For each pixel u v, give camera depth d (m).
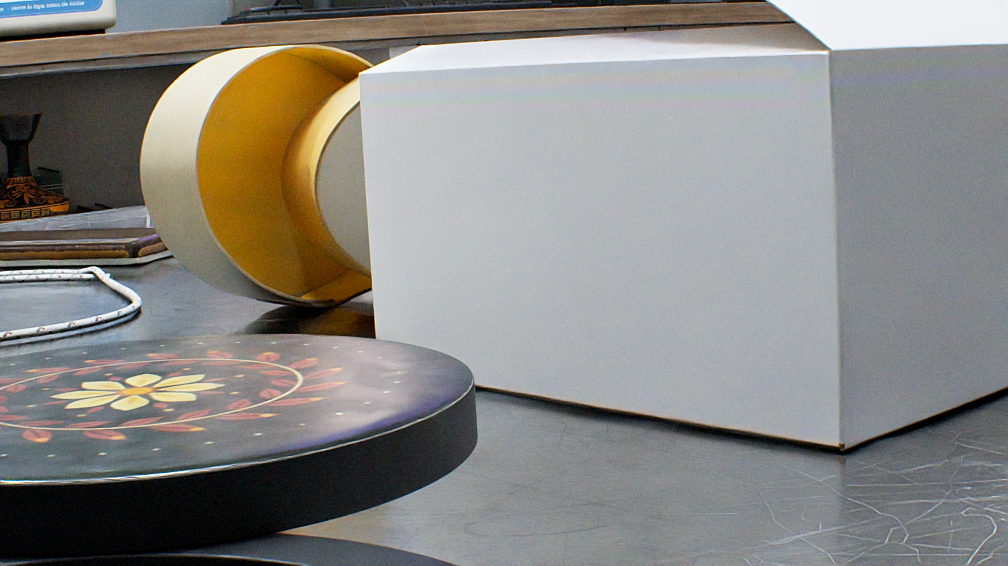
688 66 0.412
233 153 0.660
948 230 0.417
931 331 0.414
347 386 0.250
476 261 0.486
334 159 0.623
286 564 0.197
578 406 0.466
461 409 0.241
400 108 0.504
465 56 0.491
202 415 0.234
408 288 0.513
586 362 0.455
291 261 0.694
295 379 0.258
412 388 0.246
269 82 0.677
